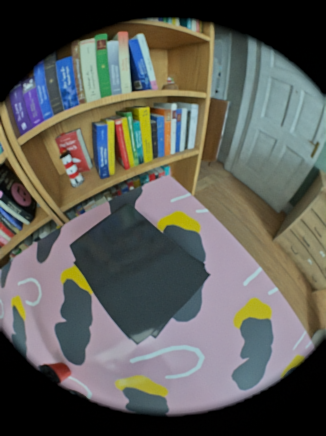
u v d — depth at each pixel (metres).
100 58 0.147
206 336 0.169
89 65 0.151
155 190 0.386
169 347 0.159
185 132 0.556
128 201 0.361
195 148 0.652
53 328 0.146
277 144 1.008
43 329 0.135
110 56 0.156
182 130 0.533
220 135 1.370
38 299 0.179
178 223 0.318
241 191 1.651
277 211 1.416
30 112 0.146
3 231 0.262
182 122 0.500
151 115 0.450
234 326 0.174
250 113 1.084
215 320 0.187
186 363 0.135
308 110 0.430
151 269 0.209
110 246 0.233
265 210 1.452
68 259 0.255
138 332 0.146
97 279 0.194
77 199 0.434
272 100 0.720
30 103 0.125
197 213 0.336
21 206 0.303
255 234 1.249
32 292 0.185
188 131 0.556
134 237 0.245
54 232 0.297
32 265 0.229
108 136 0.382
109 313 0.161
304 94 0.340
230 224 1.332
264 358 0.107
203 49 0.213
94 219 0.325
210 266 0.254
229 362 0.124
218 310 0.199
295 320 0.142
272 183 1.331
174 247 0.233
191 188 0.883
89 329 0.167
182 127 0.521
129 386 0.093
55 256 0.255
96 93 0.242
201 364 0.131
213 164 2.034
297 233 0.856
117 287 0.189
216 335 0.168
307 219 0.718
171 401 0.067
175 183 0.405
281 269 0.980
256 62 0.480
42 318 0.152
